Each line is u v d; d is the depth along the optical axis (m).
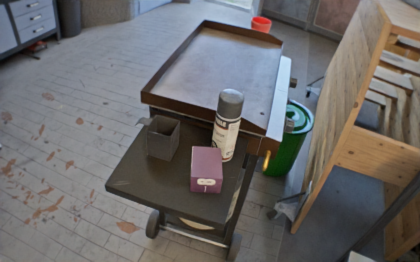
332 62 2.037
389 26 0.723
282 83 1.104
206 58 1.111
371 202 1.727
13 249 1.235
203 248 1.425
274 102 0.999
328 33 3.781
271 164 1.750
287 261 1.398
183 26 3.455
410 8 0.948
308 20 3.800
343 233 1.541
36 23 2.505
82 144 1.859
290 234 1.526
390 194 1.607
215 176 0.695
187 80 0.984
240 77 1.037
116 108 2.172
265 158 0.878
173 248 1.406
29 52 2.751
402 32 0.716
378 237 1.521
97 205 1.532
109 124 2.033
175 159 0.802
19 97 2.157
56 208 1.466
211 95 0.936
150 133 0.744
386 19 0.742
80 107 2.139
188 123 0.921
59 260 1.243
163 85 0.949
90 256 1.296
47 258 1.237
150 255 1.358
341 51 1.627
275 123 0.918
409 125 1.610
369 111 2.538
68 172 1.669
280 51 1.242
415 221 1.195
